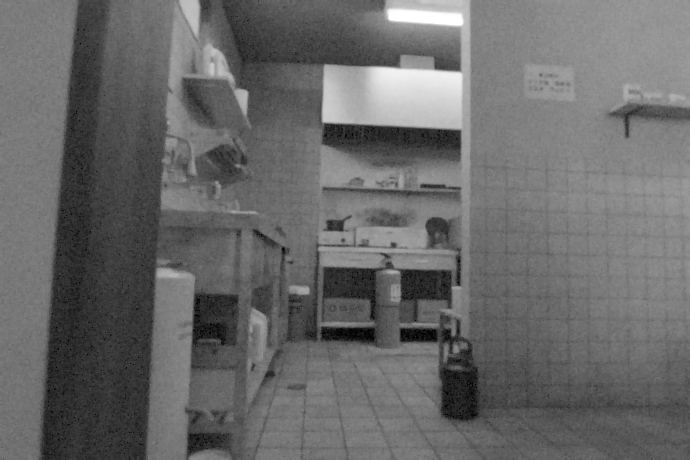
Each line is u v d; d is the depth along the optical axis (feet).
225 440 5.060
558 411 6.418
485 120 6.881
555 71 7.037
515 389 6.567
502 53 6.997
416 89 12.229
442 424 5.794
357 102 12.074
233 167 10.873
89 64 1.059
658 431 5.613
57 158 1.061
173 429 3.380
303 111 14.122
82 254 1.021
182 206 8.360
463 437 5.353
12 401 1.007
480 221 6.740
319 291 11.976
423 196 14.166
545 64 7.036
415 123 12.145
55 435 0.984
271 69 14.159
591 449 5.028
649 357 6.762
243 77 14.071
